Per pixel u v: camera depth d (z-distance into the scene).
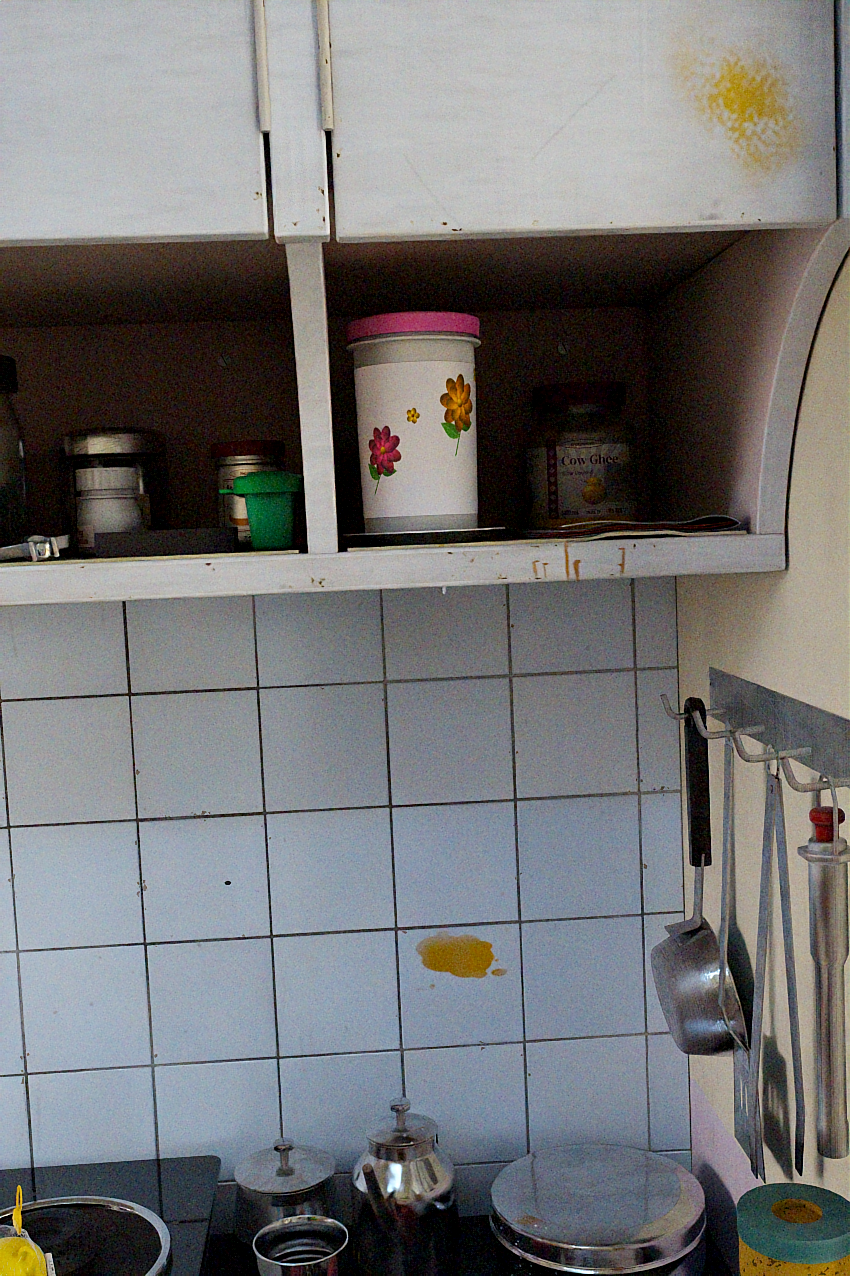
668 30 0.694
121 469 0.988
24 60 0.675
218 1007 1.200
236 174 0.687
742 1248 0.739
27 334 1.143
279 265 0.919
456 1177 1.121
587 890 1.211
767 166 0.703
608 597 1.189
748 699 0.982
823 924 0.756
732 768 0.941
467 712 1.191
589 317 1.169
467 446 0.903
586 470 1.077
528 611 1.186
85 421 1.152
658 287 1.077
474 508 0.914
